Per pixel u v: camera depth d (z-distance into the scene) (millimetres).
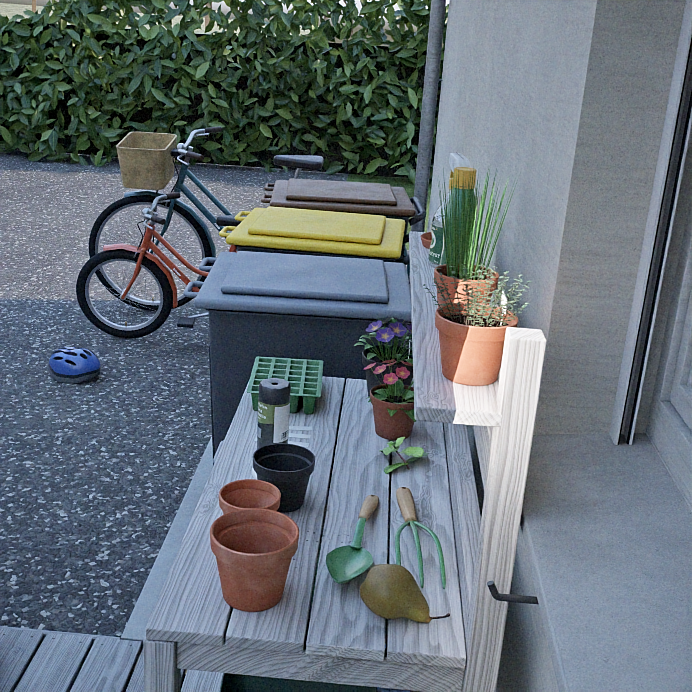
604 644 961
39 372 4345
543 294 1452
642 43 1241
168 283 4703
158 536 3083
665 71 1251
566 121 1375
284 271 2567
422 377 1251
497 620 1255
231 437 1882
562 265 1349
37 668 2439
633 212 1317
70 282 5727
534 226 1592
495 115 2341
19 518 3134
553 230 1410
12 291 5484
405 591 1320
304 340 2402
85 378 4239
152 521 3169
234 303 2349
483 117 2650
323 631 1313
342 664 1309
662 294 1354
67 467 3492
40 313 5141
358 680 1317
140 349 4711
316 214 3307
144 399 4128
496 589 1190
